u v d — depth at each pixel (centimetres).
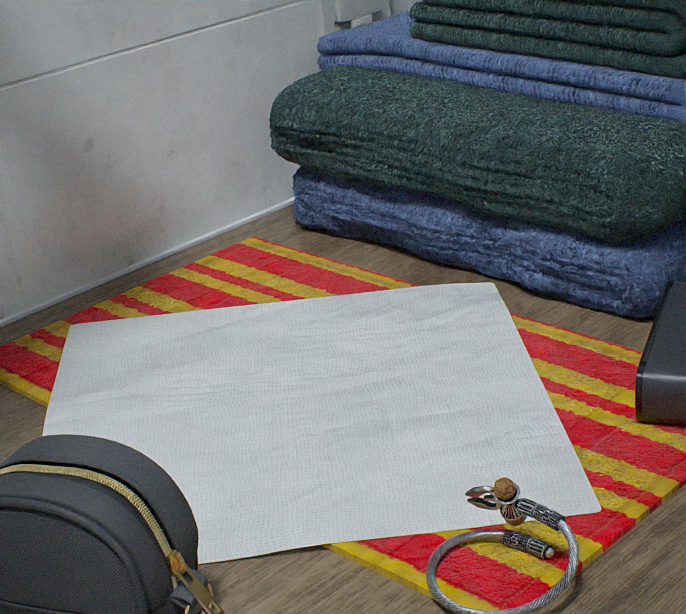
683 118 80.8
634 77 83.0
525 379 74.6
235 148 102.5
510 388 73.8
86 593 52.7
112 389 78.3
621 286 80.2
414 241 92.4
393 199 93.3
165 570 53.4
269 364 79.4
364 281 90.2
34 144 89.1
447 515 62.6
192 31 96.8
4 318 90.4
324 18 104.9
